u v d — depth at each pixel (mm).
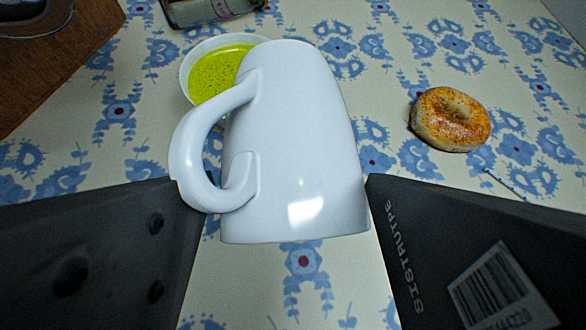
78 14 303
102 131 287
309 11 414
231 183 95
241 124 112
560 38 434
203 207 79
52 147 274
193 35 368
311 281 235
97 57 336
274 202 97
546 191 297
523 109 353
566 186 303
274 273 236
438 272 59
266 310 222
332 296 231
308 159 101
